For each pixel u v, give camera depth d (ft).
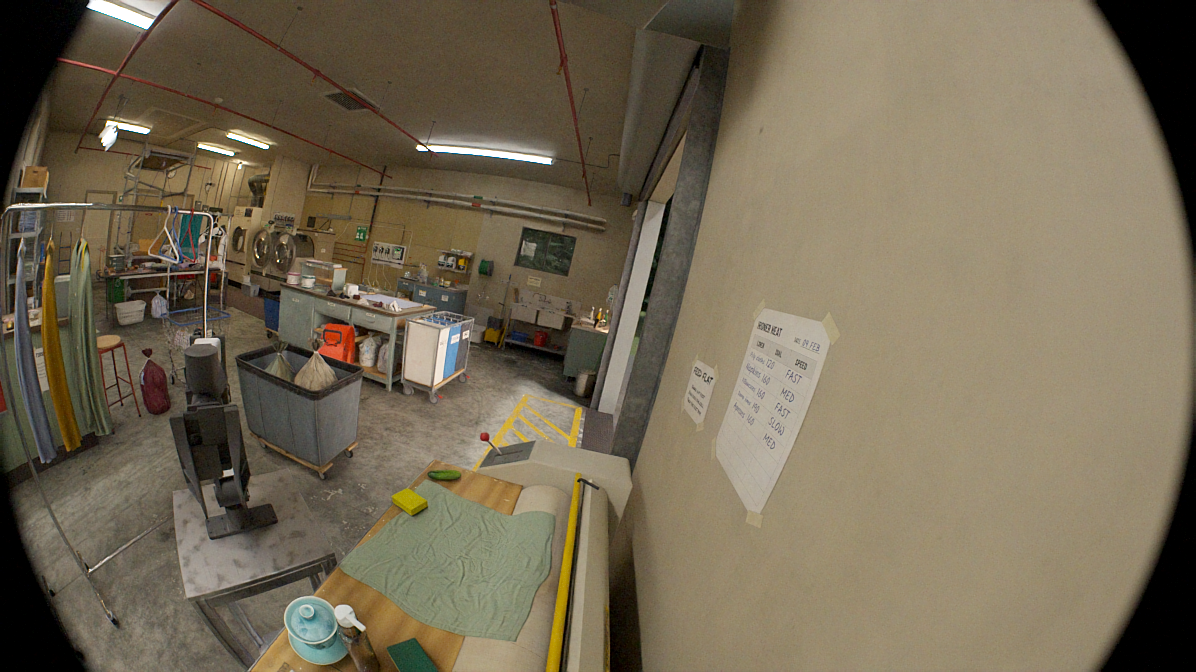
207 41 2.700
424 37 5.915
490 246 21.386
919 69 0.599
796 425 1.305
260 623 2.007
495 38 6.124
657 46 3.878
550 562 2.149
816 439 1.146
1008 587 0.198
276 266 16.338
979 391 0.475
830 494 0.961
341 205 21.027
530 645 1.407
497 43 6.350
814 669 0.608
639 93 5.517
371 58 6.621
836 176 1.253
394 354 11.063
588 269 21.467
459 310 21.275
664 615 1.907
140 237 9.438
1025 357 0.344
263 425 5.001
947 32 0.388
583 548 2.170
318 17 4.060
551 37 5.986
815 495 1.040
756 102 2.393
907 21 0.556
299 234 16.942
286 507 1.850
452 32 5.799
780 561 1.079
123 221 7.206
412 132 13.444
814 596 0.808
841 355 1.114
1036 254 0.308
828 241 1.307
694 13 3.415
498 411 11.759
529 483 3.203
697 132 3.799
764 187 2.122
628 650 2.234
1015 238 0.372
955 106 0.490
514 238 21.266
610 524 3.260
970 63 0.357
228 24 2.619
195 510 1.197
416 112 11.027
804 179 1.563
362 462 6.627
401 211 21.075
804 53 1.486
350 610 0.903
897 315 0.839
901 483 0.665
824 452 1.073
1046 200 0.249
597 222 20.962
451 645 1.327
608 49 6.201
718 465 1.986
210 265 10.410
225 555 1.099
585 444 10.897
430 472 2.831
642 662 1.868
